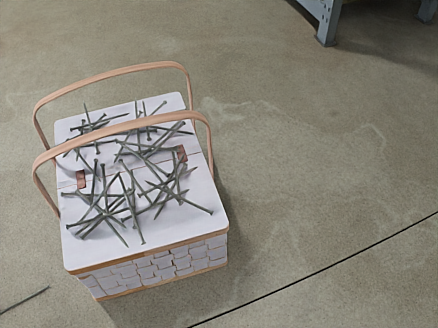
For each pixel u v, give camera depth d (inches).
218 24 62.04
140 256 29.31
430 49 58.86
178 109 38.30
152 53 57.15
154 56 56.67
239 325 32.82
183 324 32.86
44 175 43.00
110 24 62.60
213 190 32.31
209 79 53.24
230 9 65.09
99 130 26.26
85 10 65.93
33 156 44.77
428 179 42.56
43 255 36.76
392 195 41.25
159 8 65.55
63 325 32.45
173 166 33.87
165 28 61.43
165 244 29.21
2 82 53.74
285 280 35.44
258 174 43.13
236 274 35.85
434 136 46.78
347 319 32.94
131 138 35.93
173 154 33.91
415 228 38.61
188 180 32.94
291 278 35.55
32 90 52.37
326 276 35.61
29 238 37.90
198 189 32.37
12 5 68.79
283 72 54.24
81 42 59.48
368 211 40.03
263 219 39.57
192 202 30.45
